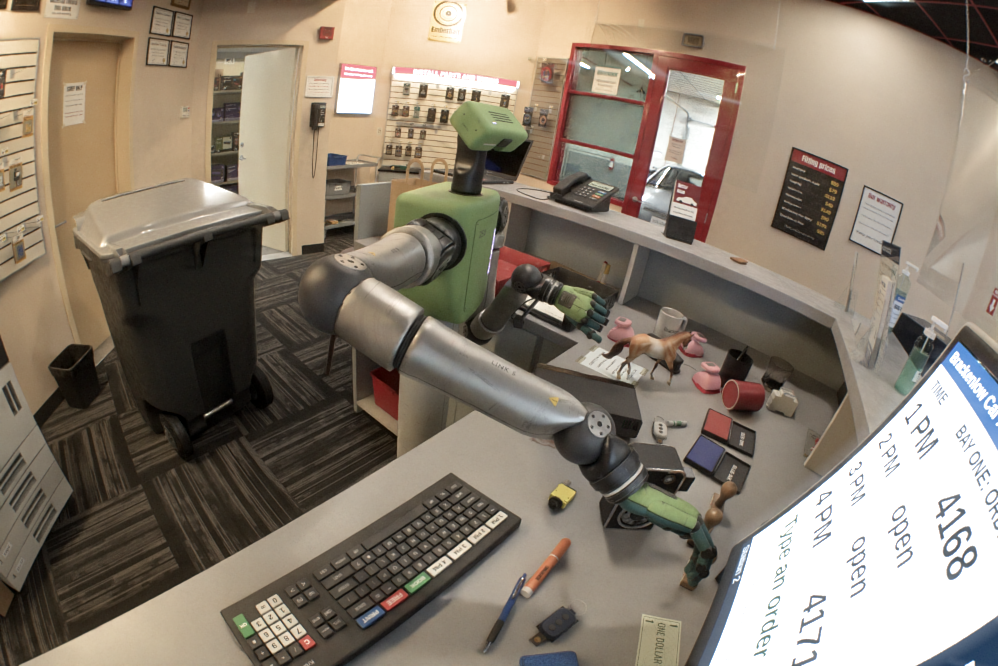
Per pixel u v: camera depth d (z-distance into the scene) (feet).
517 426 1.512
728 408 3.305
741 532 2.150
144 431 5.668
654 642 1.535
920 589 0.328
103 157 6.210
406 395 3.911
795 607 0.622
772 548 0.917
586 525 2.155
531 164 17.098
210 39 8.098
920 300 7.917
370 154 16.756
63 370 4.996
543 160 16.666
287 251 13.732
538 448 2.661
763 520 2.238
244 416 6.622
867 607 0.421
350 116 15.056
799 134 9.485
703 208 12.617
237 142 15.683
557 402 1.493
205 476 5.315
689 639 1.540
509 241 5.930
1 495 2.441
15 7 1.802
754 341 4.602
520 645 1.511
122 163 6.780
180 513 4.627
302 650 1.253
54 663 0.728
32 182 3.926
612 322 4.545
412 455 2.445
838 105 8.199
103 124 5.841
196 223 4.555
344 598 1.515
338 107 14.247
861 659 0.342
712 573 1.889
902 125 6.858
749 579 0.900
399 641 1.453
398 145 16.683
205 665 1.104
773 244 11.236
